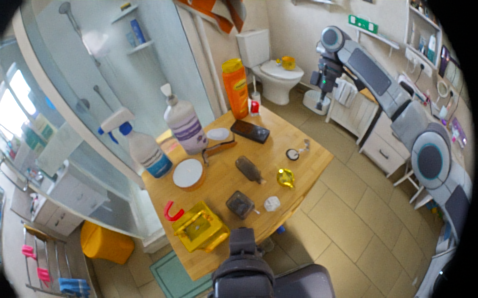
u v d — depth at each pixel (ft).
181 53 2.039
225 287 0.374
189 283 2.889
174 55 2.345
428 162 0.273
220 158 1.612
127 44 2.941
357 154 3.780
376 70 0.535
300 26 3.933
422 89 1.375
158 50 2.988
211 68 1.689
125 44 2.907
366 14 1.719
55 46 1.529
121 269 3.232
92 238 2.646
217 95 2.062
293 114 5.267
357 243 2.466
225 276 0.426
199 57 1.577
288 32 4.533
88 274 2.799
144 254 3.493
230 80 1.415
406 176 2.284
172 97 1.212
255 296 0.331
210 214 0.920
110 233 3.079
